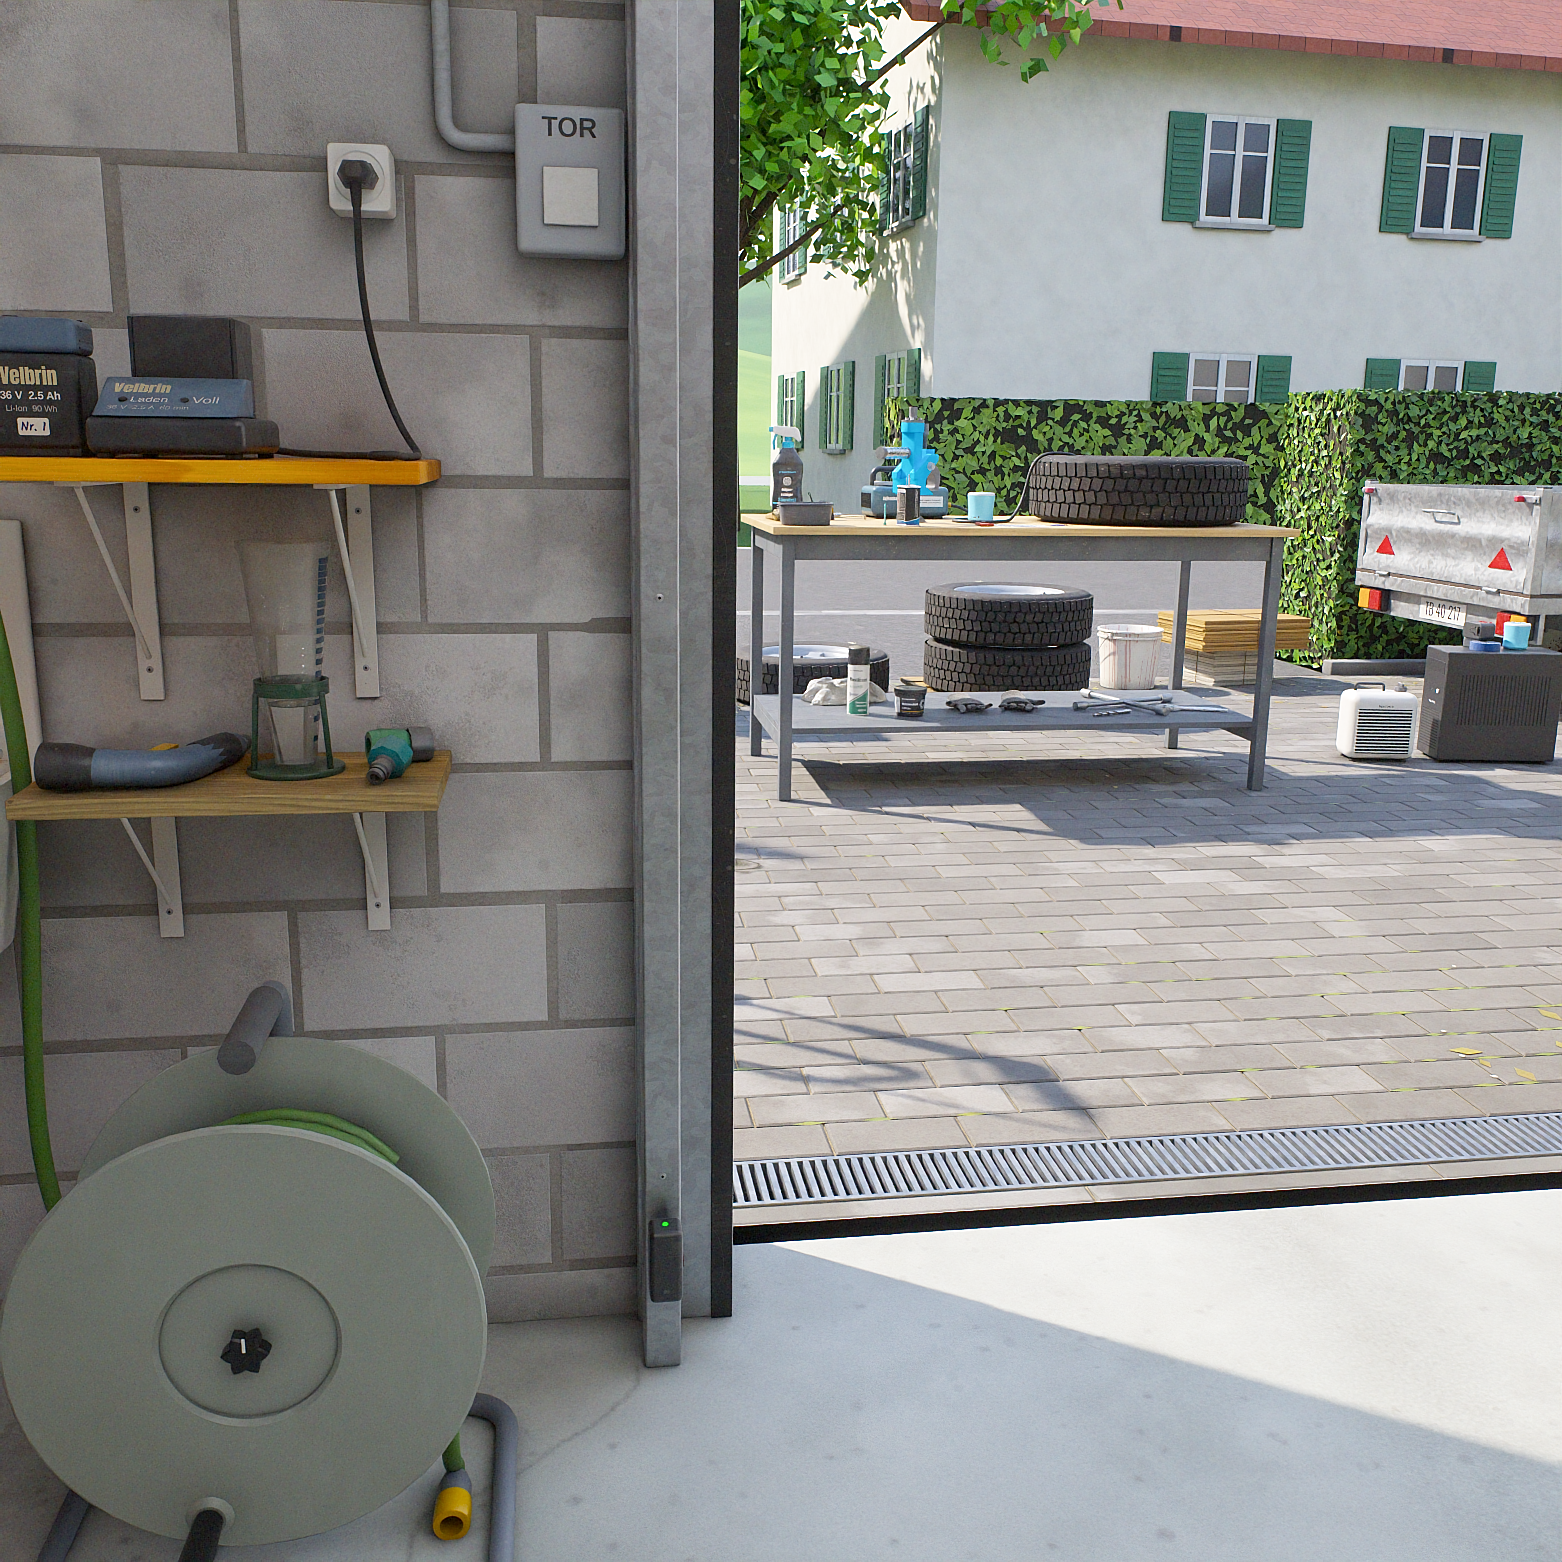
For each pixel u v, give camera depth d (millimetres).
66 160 1338
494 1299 1651
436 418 1436
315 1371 1217
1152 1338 1648
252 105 1351
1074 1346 1631
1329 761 4759
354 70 1357
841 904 3199
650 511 1382
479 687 1499
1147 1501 1392
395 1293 1205
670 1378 1565
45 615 1421
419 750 1433
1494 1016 2612
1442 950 2960
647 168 1316
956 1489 1404
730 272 1427
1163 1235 1865
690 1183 1637
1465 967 2862
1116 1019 2574
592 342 1442
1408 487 5838
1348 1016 2602
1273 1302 1721
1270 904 3241
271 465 1196
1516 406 6585
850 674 4313
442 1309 1215
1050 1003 2643
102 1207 1152
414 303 1410
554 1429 1482
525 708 1511
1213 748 4962
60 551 1411
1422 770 4643
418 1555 1312
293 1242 1181
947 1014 2586
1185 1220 1902
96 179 1345
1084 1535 1347
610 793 1544
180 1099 1326
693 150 1401
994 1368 1590
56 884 1478
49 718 1443
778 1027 2518
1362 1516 1376
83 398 1229
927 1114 2196
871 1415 1510
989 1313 1691
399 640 1477
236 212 1369
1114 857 3599
